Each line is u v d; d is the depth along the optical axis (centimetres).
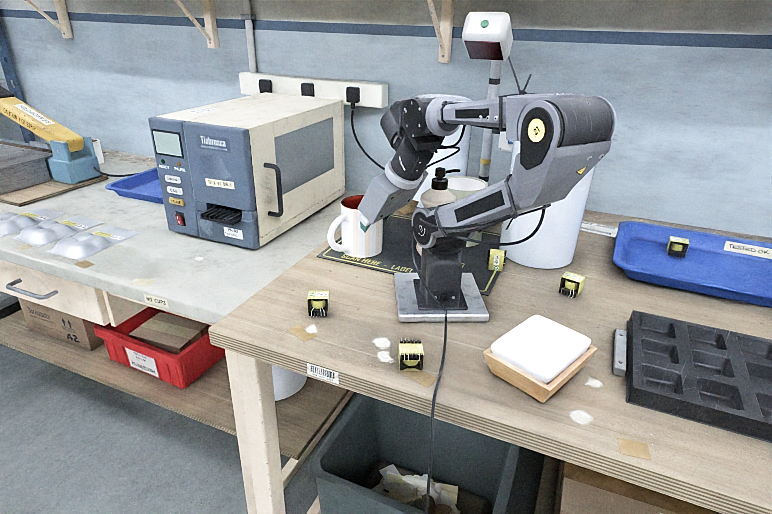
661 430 59.4
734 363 67.3
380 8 127.8
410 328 77.1
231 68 153.0
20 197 135.8
